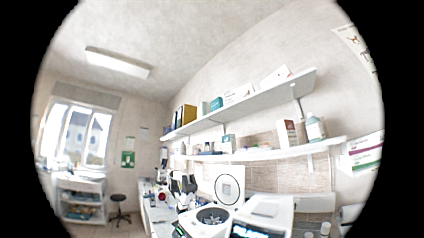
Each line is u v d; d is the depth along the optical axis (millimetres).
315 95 402
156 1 524
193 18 783
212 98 1183
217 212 544
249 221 238
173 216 609
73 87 998
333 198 194
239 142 787
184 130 1193
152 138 2222
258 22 777
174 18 755
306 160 394
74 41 446
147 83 1797
